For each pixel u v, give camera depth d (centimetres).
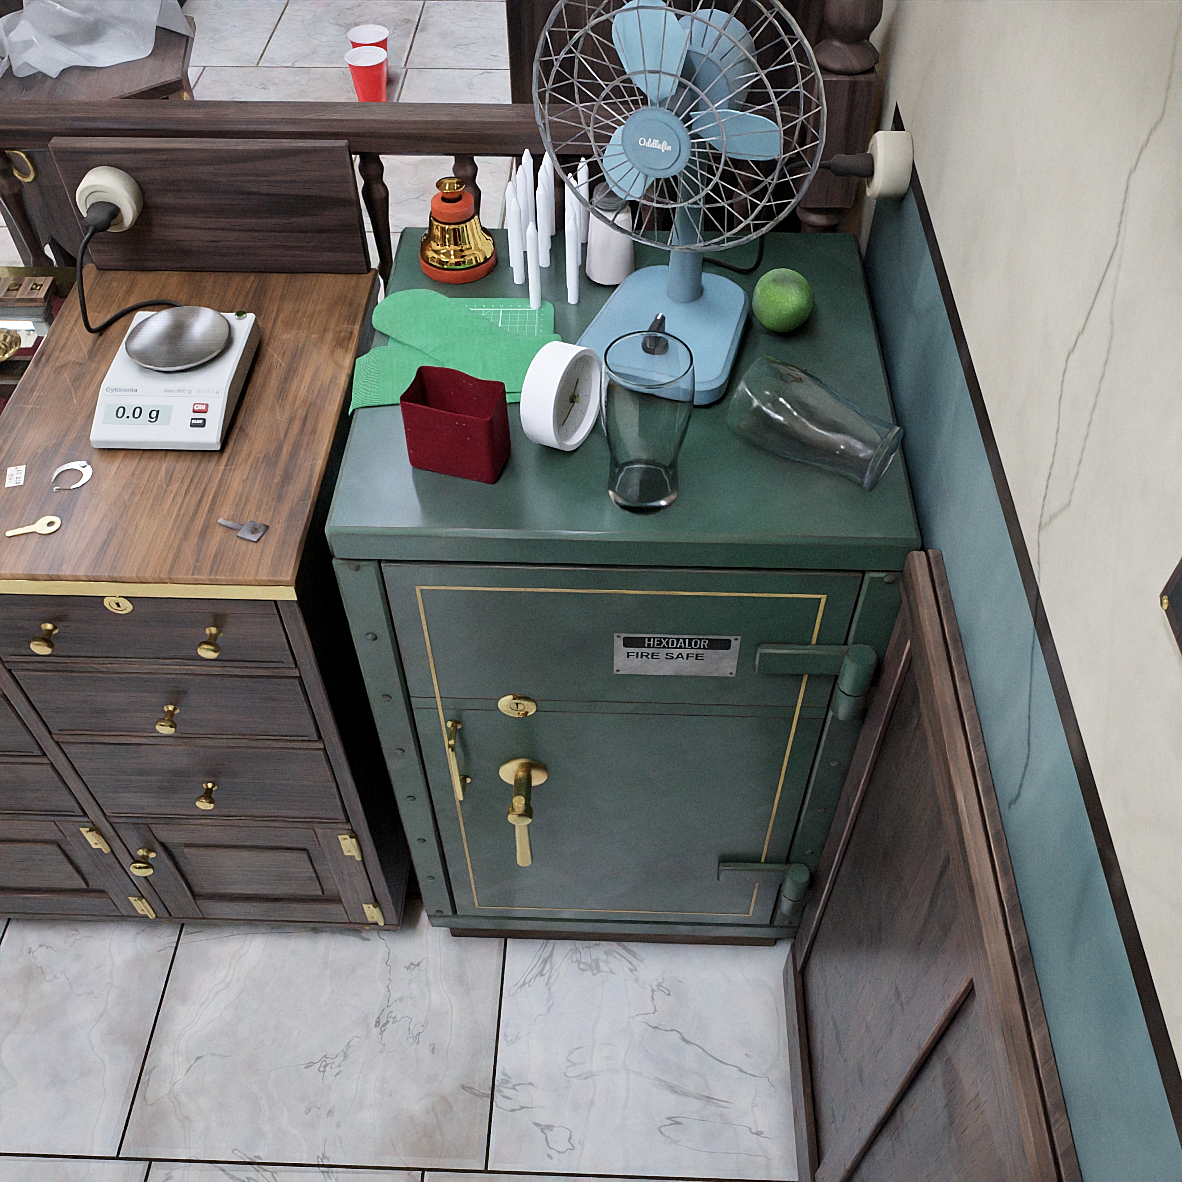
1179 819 59.3
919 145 115.9
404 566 110.0
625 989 177.2
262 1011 175.3
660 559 107.8
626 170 107.8
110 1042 172.4
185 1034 173.1
